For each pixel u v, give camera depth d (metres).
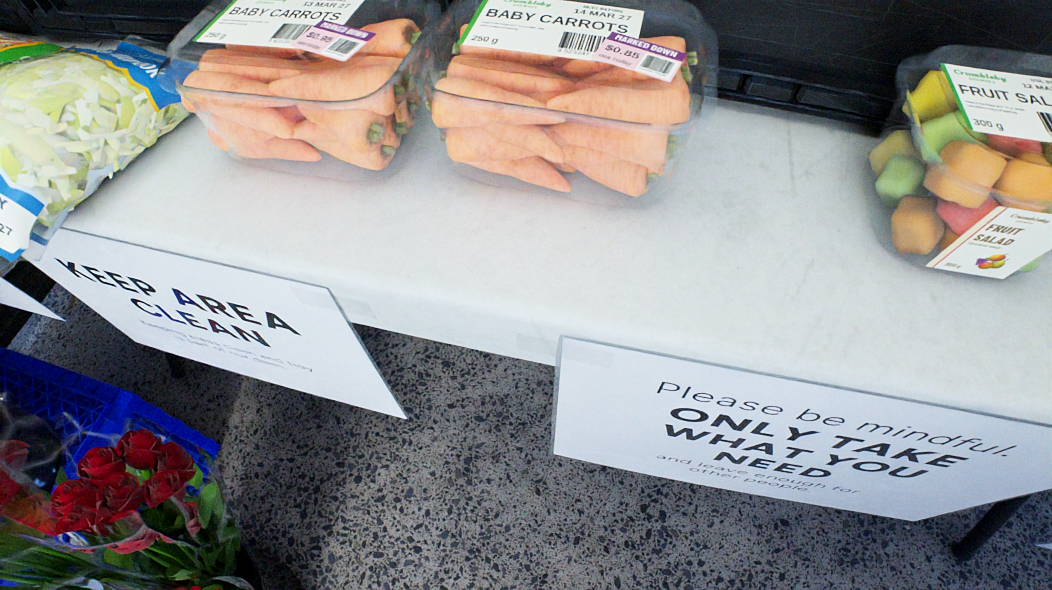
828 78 0.291
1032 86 0.217
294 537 0.869
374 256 0.269
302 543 0.863
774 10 0.269
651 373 0.264
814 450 0.302
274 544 0.862
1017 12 0.235
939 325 0.238
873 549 0.825
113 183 0.307
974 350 0.230
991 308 0.242
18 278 1.184
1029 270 0.239
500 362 1.039
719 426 0.302
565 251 0.267
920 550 0.819
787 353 0.234
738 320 0.244
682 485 0.902
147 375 1.037
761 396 0.257
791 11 0.266
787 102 0.305
